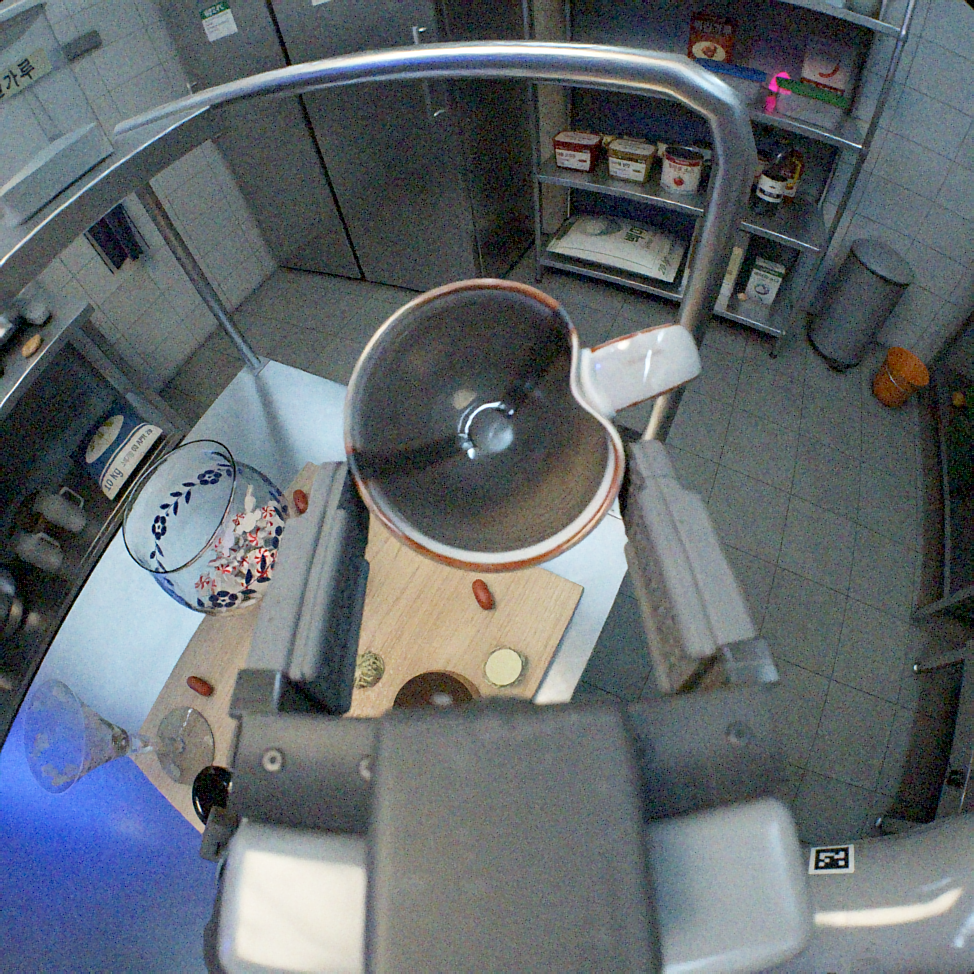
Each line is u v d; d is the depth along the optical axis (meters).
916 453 1.460
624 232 1.846
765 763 0.059
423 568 0.538
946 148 0.905
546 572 0.519
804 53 0.969
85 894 0.355
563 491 0.185
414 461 0.197
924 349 1.607
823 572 1.309
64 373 1.560
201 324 2.182
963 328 1.229
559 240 1.973
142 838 0.405
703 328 0.290
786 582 1.315
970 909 0.092
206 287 0.599
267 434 0.690
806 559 1.340
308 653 0.091
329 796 0.061
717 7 0.987
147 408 1.765
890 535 1.324
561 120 1.713
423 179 1.528
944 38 0.604
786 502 1.446
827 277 1.680
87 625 0.560
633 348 0.122
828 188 1.326
